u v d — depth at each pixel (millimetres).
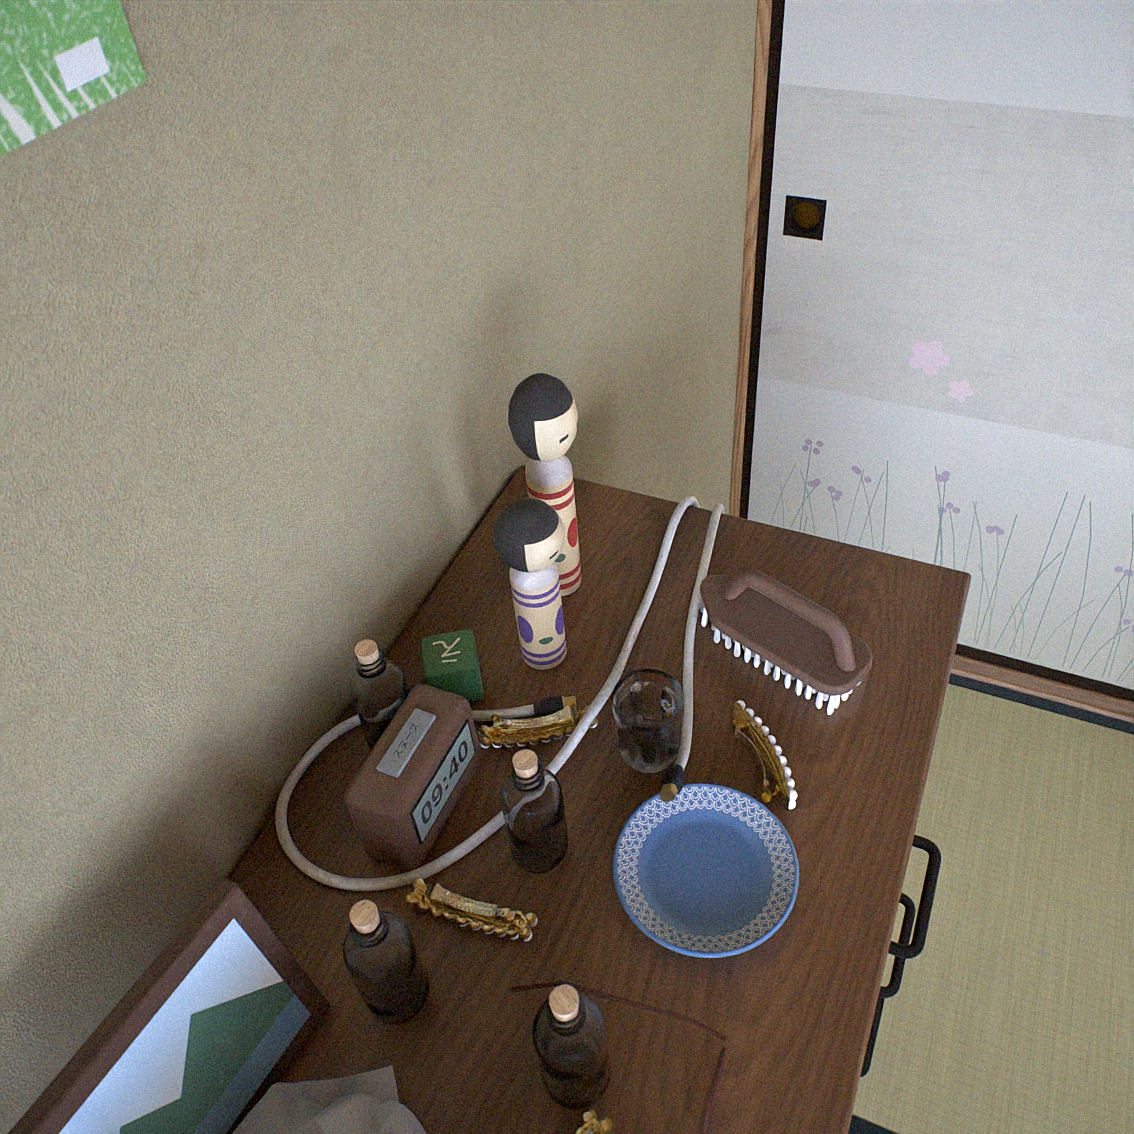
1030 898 1683
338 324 651
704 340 1481
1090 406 1573
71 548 494
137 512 528
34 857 520
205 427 560
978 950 1628
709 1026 589
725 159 1360
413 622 826
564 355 1008
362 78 614
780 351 1735
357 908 544
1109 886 1689
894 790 690
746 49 1328
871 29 1348
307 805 710
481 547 883
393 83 643
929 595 812
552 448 722
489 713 746
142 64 465
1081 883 1696
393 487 763
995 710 1949
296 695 708
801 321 1680
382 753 649
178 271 515
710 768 711
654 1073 573
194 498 566
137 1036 489
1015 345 1557
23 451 456
